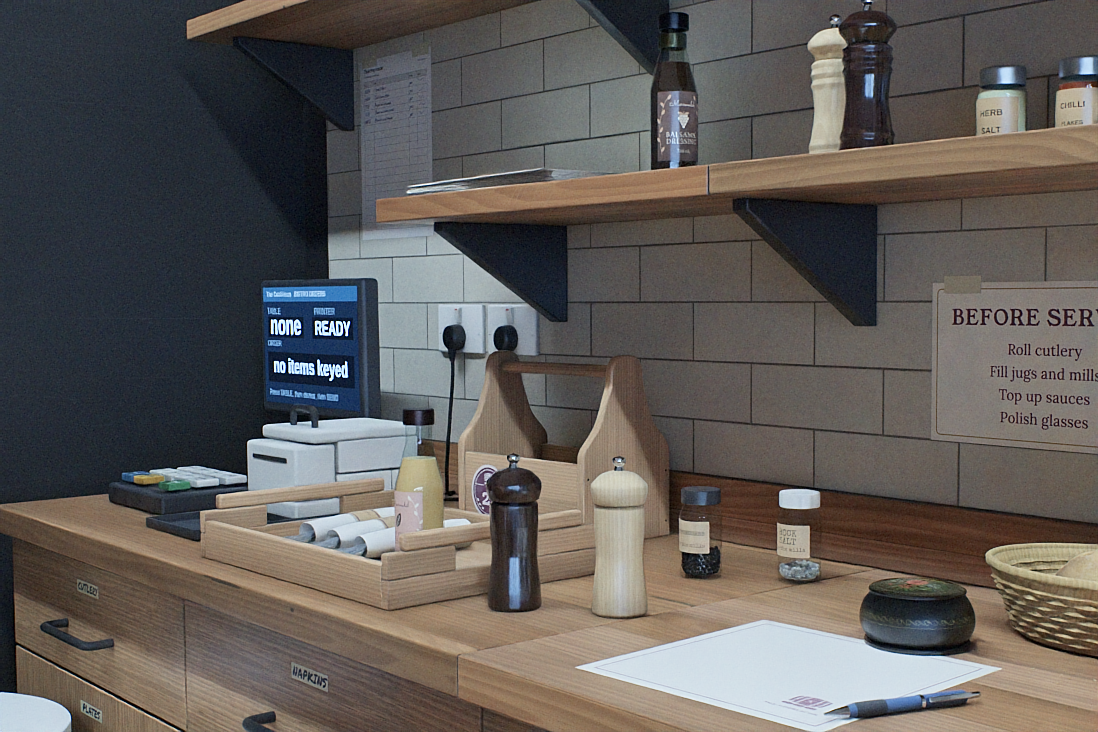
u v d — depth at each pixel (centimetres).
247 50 229.3
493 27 211.9
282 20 215.9
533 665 119.6
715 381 180.2
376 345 216.1
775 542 172.2
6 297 225.2
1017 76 137.3
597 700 109.4
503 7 207.4
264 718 153.9
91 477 235.4
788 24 168.3
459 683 123.3
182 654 172.4
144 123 238.5
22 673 216.6
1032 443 145.9
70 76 230.2
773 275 171.9
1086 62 131.7
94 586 192.8
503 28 210.1
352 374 217.5
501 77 211.0
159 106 240.1
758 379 174.5
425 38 225.5
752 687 112.2
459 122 219.6
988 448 150.0
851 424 163.8
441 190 183.4
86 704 197.0
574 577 156.9
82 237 232.6
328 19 215.4
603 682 114.1
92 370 234.7
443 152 223.2
